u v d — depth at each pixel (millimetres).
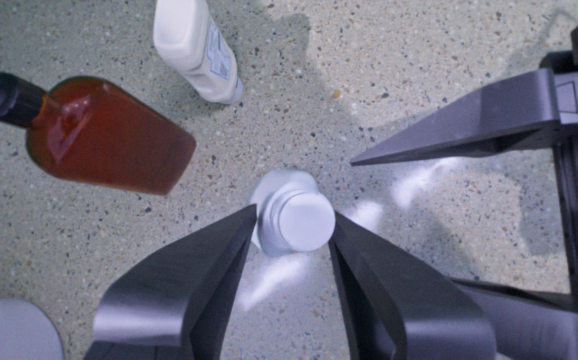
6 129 439
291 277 338
